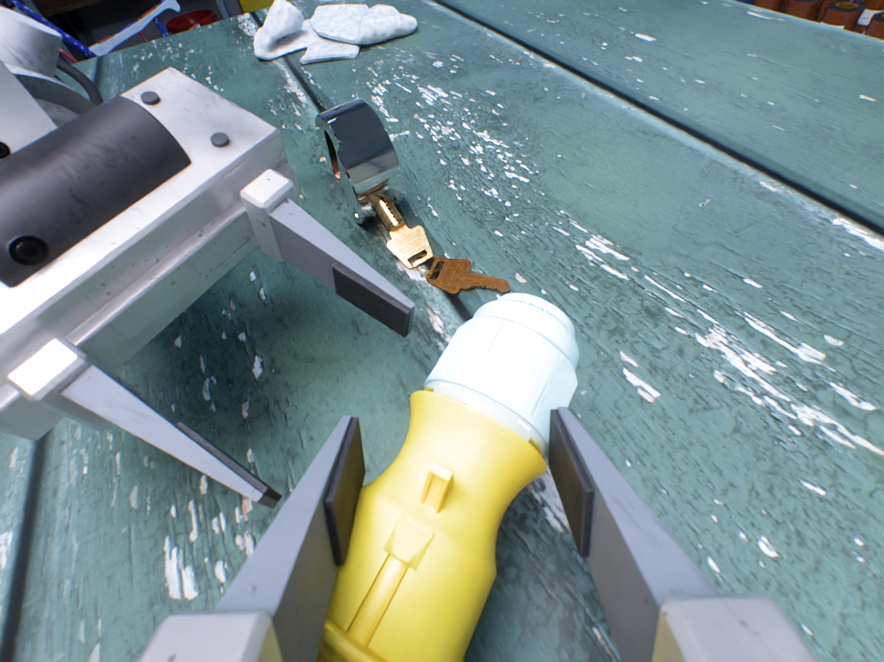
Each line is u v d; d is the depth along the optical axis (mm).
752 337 218
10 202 119
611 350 223
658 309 235
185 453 117
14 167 123
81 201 129
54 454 228
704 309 232
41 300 121
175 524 197
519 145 354
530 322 137
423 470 118
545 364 129
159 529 196
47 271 126
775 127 324
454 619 103
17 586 189
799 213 266
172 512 201
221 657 58
